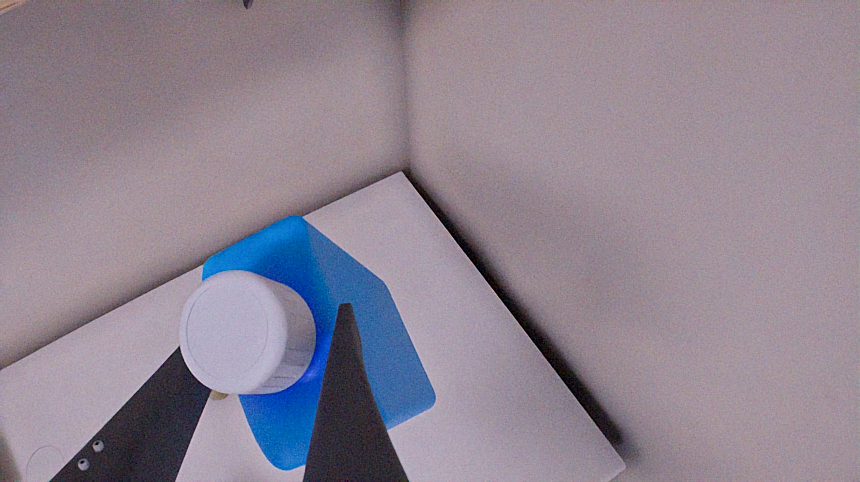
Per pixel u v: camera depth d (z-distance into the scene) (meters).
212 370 0.126
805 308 0.240
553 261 0.482
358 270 0.231
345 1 0.483
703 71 0.242
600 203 0.378
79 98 0.395
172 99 0.456
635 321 0.401
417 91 0.585
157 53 0.413
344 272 0.199
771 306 0.264
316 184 0.653
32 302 0.511
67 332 0.578
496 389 0.527
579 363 0.525
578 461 0.480
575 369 0.539
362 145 0.647
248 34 0.453
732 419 0.332
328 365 0.122
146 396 0.117
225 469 0.477
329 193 0.678
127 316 0.577
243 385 0.125
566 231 0.439
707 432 0.366
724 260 0.286
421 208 0.663
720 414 0.343
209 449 0.489
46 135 0.397
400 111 0.639
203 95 0.473
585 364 0.513
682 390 0.378
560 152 0.395
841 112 0.180
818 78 0.184
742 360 0.302
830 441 0.248
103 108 0.417
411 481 0.474
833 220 0.205
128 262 0.564
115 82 0.407
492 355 0.549
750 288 0.275
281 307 0.130
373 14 0.512
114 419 0.108
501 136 0.465
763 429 0.303
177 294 0.595
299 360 0.138
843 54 0.168
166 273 0.614
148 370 0.538
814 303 0.233
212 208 0.584
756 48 0.207
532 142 0.424
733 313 0.296
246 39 0.456
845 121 0.180
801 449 0.273
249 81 0.492
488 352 0.551
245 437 0.498
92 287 0.555
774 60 0.201
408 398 0.202
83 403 0.510
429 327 0.569
